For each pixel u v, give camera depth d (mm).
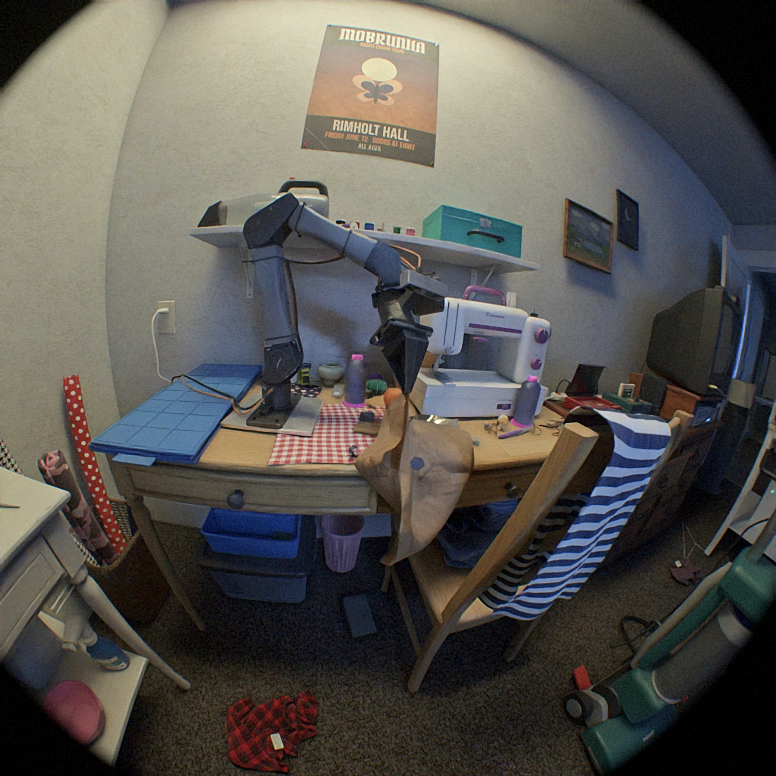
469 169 783
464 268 884
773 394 1324
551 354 1023
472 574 350
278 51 560
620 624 539
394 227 737
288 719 357
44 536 184
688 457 650
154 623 544
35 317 433
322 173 741
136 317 778
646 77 443
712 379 624
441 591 476
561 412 866
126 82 436
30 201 316
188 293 790
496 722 352
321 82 630
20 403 393
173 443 380
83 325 640
